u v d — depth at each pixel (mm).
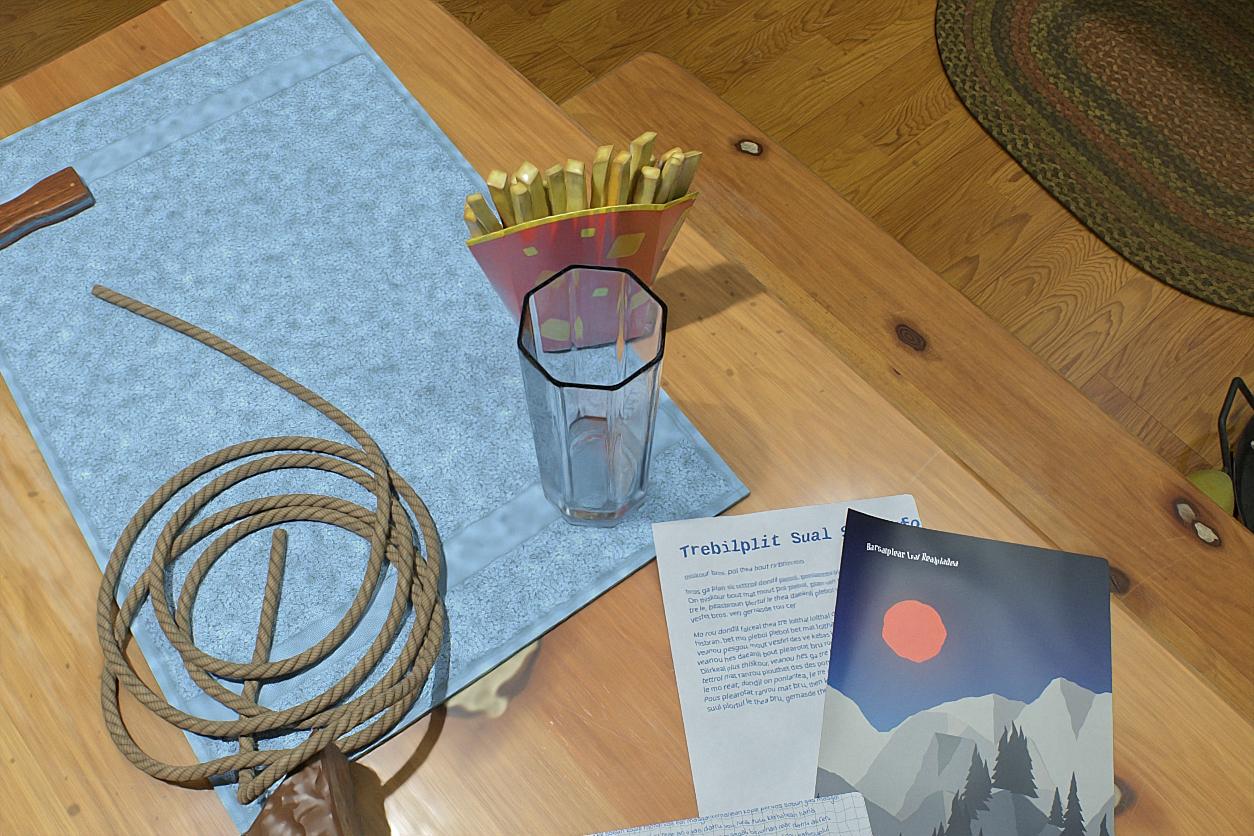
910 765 558
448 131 756
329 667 574
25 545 607
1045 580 608
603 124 1163
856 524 613
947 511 628
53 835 535
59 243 701
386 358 664
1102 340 1587
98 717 563
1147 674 584
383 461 618
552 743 562
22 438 639
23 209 697
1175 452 1502
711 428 650
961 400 1011
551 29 1866
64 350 663
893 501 629
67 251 698
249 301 682
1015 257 1655
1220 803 552
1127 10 1909
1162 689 580
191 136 745
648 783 553
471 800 548
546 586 598
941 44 1855
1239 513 1423
